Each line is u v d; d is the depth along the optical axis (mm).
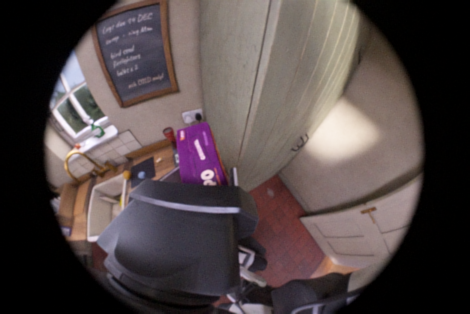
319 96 264
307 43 87
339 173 644
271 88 147
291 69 128
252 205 62
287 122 283
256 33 85
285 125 292
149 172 479
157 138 560
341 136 566
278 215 1127
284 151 568
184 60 324
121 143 393
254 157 358
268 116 208
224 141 426
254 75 136
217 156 134
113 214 358
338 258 447
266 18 58
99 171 315
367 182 379
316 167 892
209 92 391
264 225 1034
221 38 155
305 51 101
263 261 542
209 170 121
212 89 343
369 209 266
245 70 147
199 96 523
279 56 100
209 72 309
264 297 92
